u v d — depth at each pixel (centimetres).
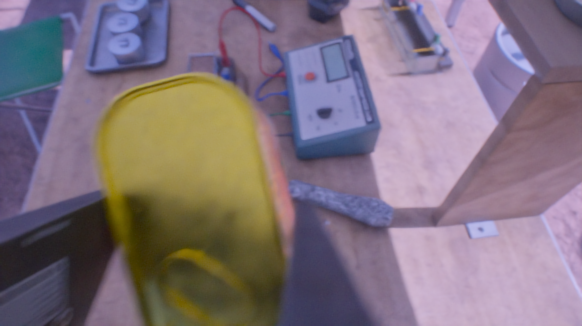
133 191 13.2
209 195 13.1
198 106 12.9
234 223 13.1
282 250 12.8
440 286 48.4
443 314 46.5
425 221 53.4
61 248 10.7
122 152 13.2
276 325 13.3
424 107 64.9
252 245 13.2
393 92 66.8
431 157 59.3
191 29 76.5
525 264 49.9
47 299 10.1
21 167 153.6
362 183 56.8
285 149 60.2
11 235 8.8
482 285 48.4
